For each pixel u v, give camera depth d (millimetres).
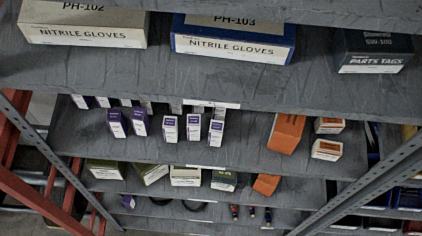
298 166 1165
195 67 822
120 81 803
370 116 800
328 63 837
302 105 795
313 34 866
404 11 544
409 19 539
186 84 805
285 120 1084
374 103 803
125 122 1161
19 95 1099
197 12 561
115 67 816
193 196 1523
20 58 816
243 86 808
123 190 1522
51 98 1911
